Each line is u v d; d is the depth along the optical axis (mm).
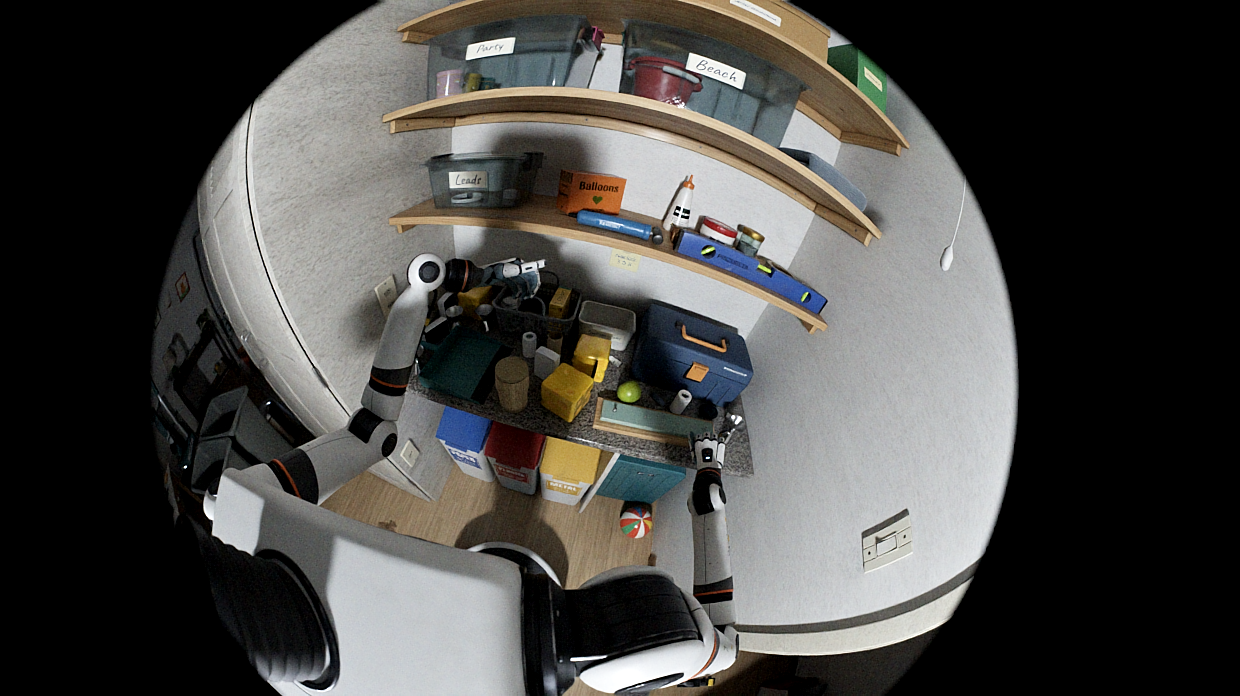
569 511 1401
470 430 1096
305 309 361
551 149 608
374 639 59
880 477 270
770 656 790
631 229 522
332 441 288
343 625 55
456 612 84
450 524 1226
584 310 983
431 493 1199
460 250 924
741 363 749
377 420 382
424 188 597
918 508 150
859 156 249
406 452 918
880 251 295
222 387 1046
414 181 541
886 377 303
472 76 308
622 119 492
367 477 1253
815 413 520
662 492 1268
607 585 159
